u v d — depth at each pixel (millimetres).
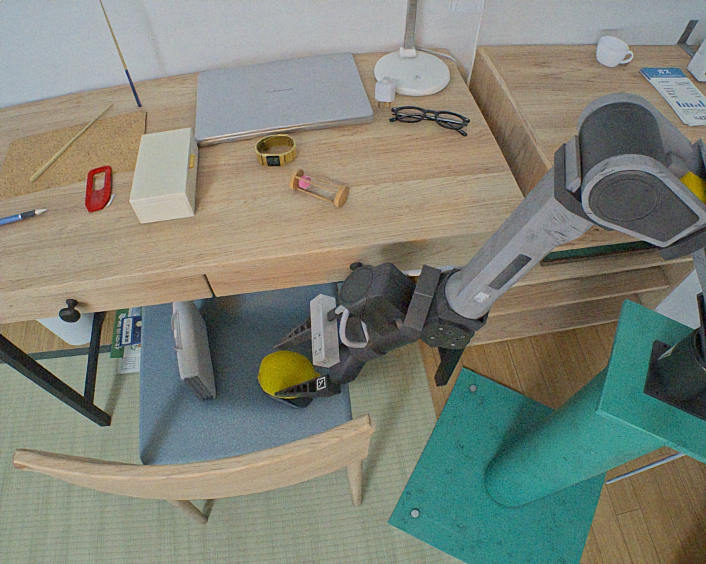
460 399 1264
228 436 809
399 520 1098
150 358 891
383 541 1082
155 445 798
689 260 1128
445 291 508
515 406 1248
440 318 516
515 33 952
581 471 722
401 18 899
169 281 695
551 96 865
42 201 735
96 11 785
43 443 1208
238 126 792
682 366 483
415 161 762
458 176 742
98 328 1274
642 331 572
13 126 856
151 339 914
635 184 281
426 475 1156
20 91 885
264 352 897
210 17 840
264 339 912
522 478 910
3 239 692
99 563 1044
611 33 968
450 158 765
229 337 915
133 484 472
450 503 1116
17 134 840
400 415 1257
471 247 733
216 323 932
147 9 803
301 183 707
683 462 1149
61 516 1103
